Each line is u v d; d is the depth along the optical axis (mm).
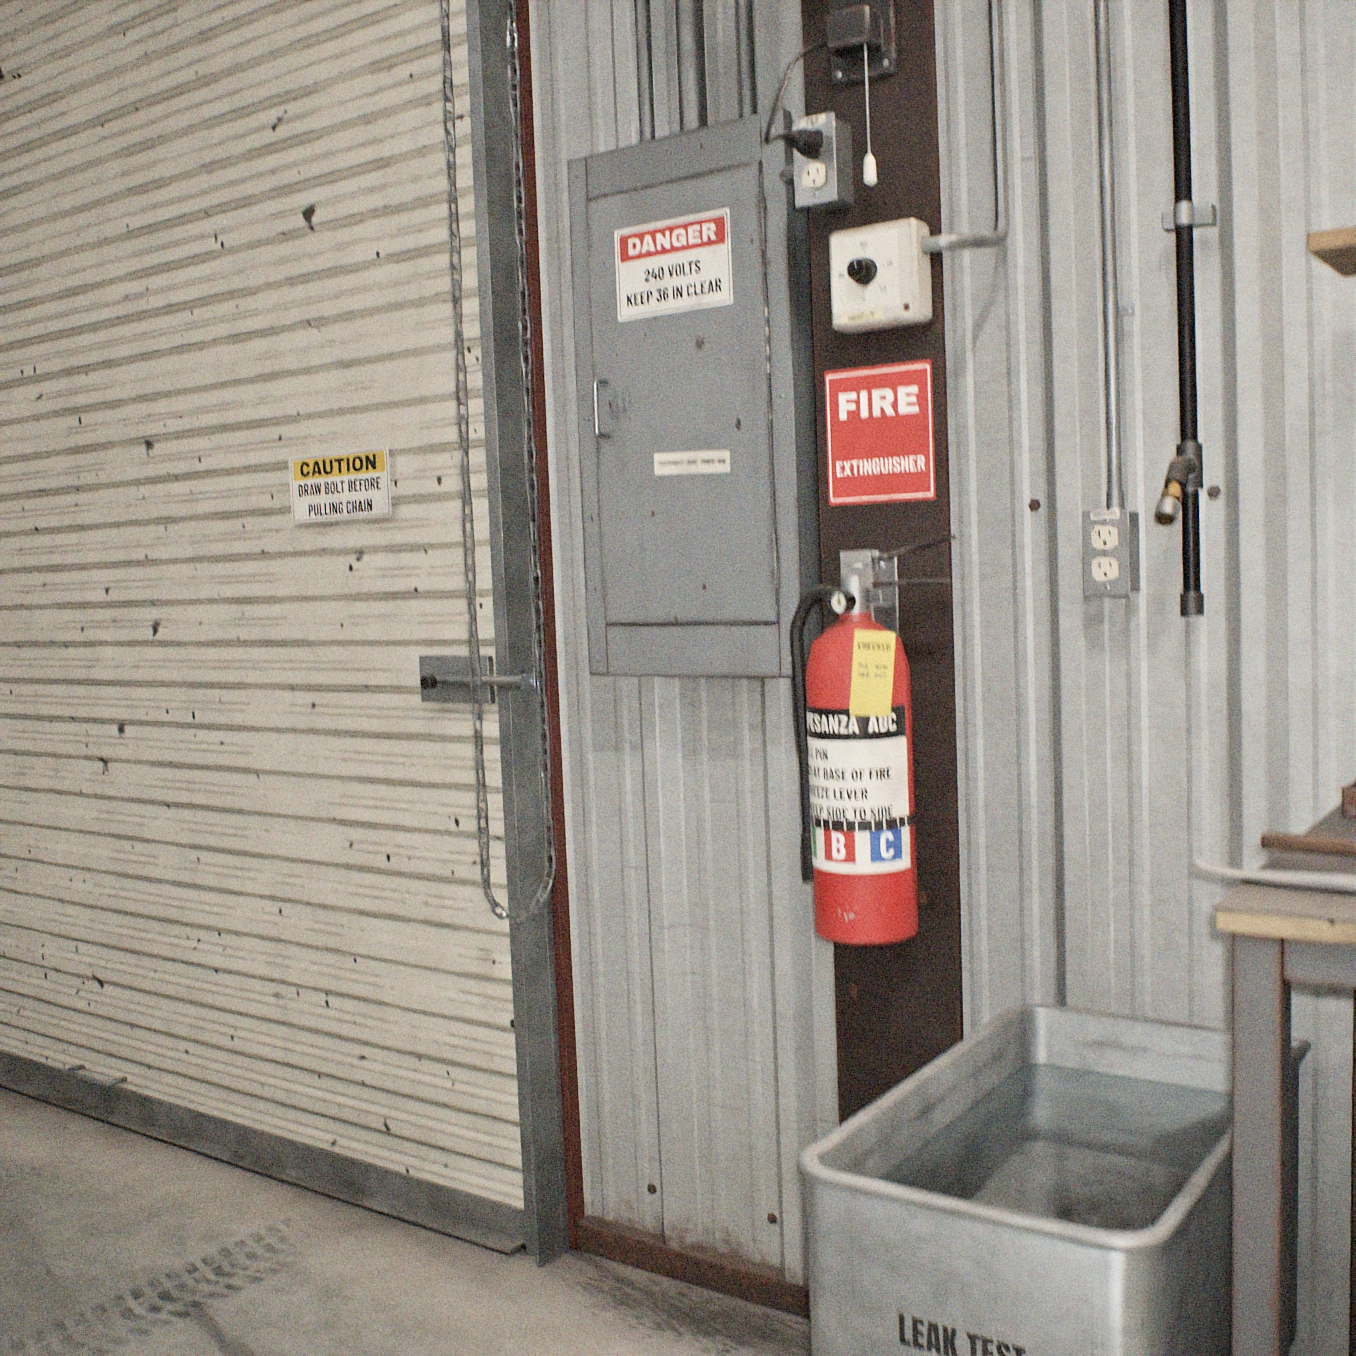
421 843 2550
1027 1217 1292
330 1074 2725
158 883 3009
